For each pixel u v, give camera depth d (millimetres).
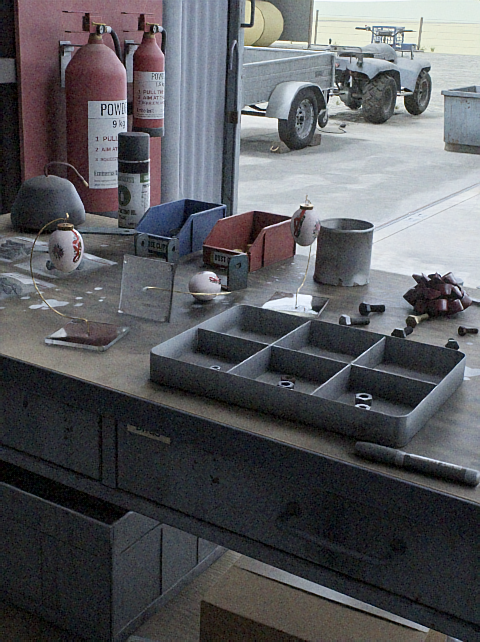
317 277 1574
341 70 11617
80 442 1212
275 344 1170
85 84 2534
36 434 1255
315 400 1008
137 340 1262
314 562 1060
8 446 1303
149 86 2838
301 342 1242
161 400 1075
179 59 3117
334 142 9350
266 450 997
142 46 2821
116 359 1193
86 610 1494
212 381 1074
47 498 1923
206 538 1134
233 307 1292
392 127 10756
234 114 3864
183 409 1054
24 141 2585
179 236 1664
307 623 1305
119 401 1098
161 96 2872
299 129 8791
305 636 1275
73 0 2635
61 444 1233
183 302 1430
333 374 1125
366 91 10839
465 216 6161
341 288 1538
